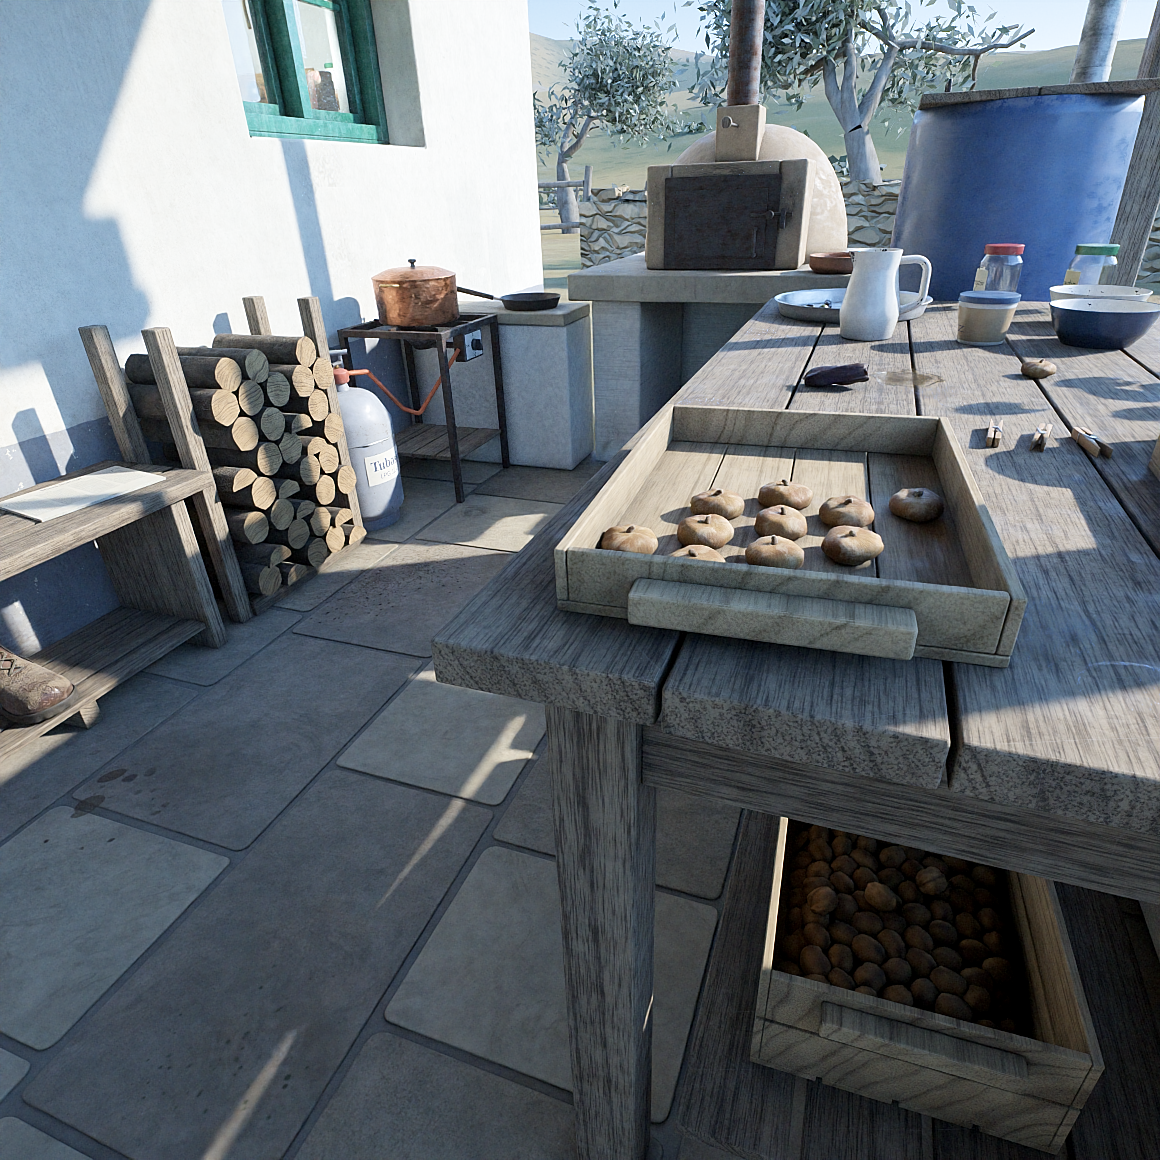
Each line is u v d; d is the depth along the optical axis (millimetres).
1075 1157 695
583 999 682
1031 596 482
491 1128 909
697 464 706
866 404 905
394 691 1717
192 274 2068
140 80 1851
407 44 2856
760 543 510
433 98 3013
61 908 1215
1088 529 569
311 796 1425
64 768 1518
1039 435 745
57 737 1608
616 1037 692
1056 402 886
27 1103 956
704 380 1042
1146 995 828
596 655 437
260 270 2292
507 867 1259
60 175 1705
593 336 2870
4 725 1514
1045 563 522
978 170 1565
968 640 410
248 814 1387
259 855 1300
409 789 1433
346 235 2640
